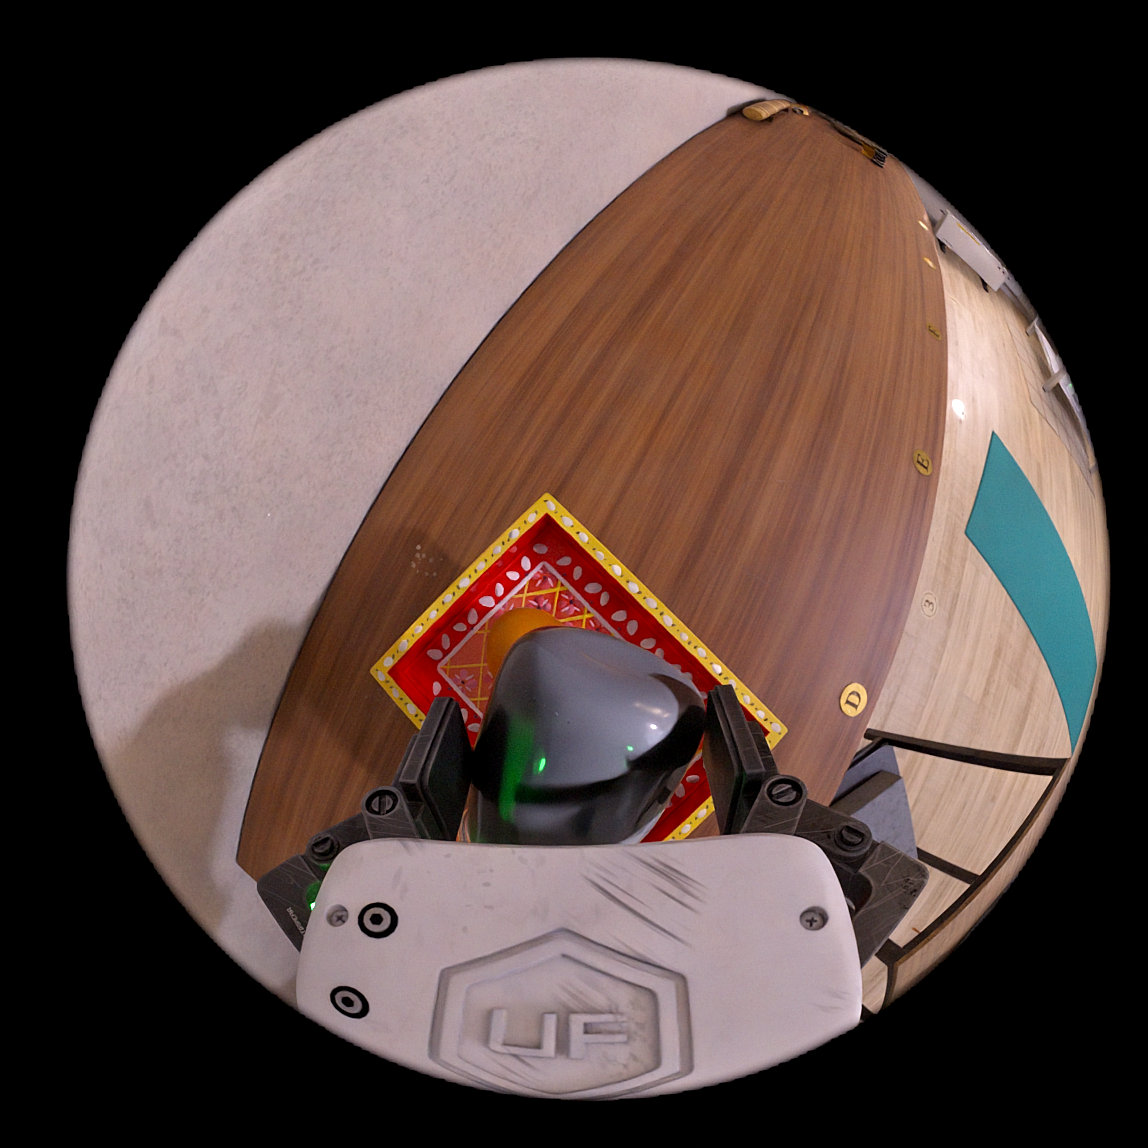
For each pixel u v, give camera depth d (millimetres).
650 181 468
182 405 151
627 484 394
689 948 54
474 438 400
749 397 409
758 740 123
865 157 559
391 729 360
